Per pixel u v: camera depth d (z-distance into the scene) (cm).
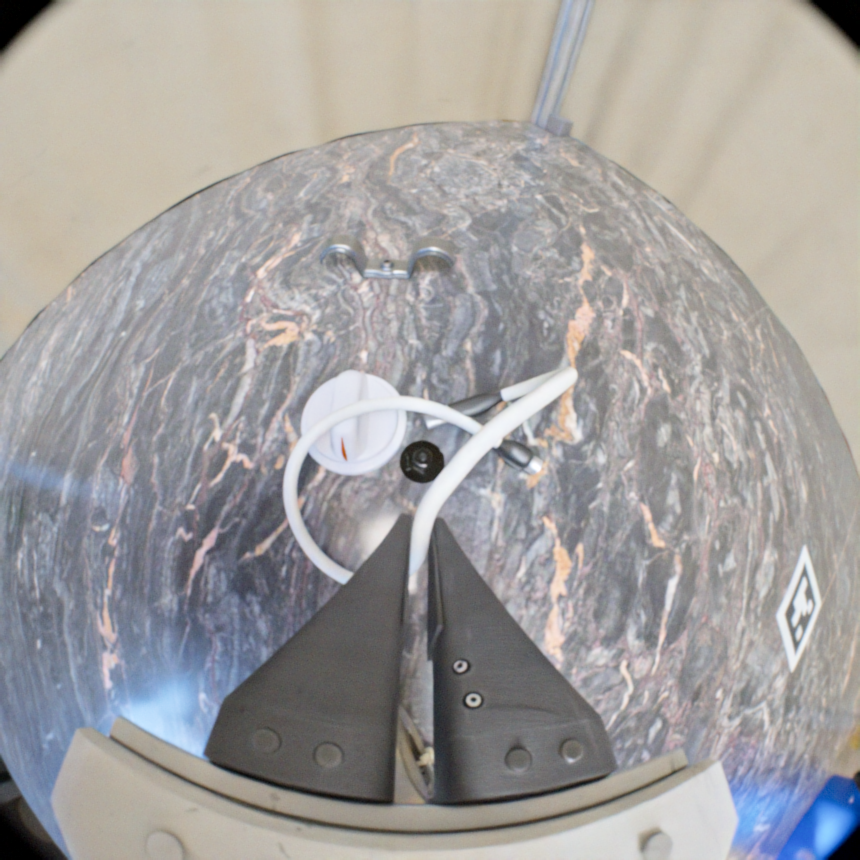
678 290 24.9
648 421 18.9
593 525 16.3
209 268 21.2
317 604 13.9
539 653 5.5
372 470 16.4
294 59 17.4
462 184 27.3
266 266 21.3
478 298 21.1
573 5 15.0
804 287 21.6
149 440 15.8
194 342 18.5
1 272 10.9
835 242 13.5
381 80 25.5
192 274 20.9
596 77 27.1
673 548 16.0
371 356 18.8
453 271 21.9
